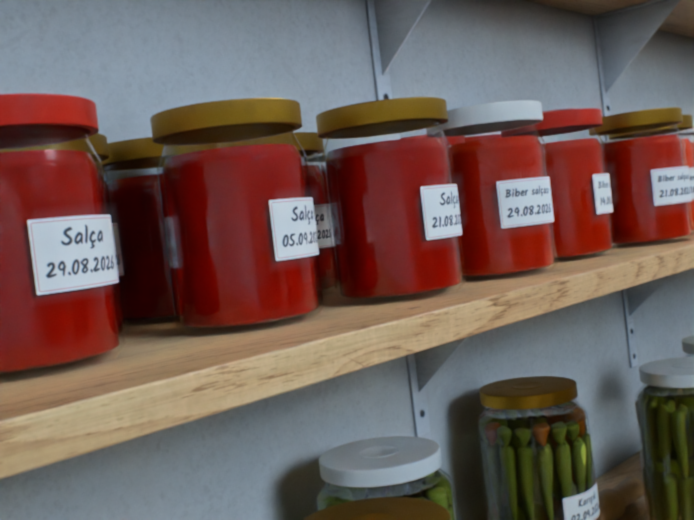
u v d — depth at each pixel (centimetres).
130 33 72.1
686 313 155.3
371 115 55.6
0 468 30.0
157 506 71.0
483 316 52.4
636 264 68.7
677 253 74.9
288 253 49.6
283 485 81.4
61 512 64.8
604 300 132.1
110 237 43.7
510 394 93.7
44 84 66.1
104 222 43.1
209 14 78.5
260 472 79.4
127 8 72.0
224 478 76.3
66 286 40.5
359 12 94.0
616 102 139.7
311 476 84.1
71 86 67.7
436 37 104.2
